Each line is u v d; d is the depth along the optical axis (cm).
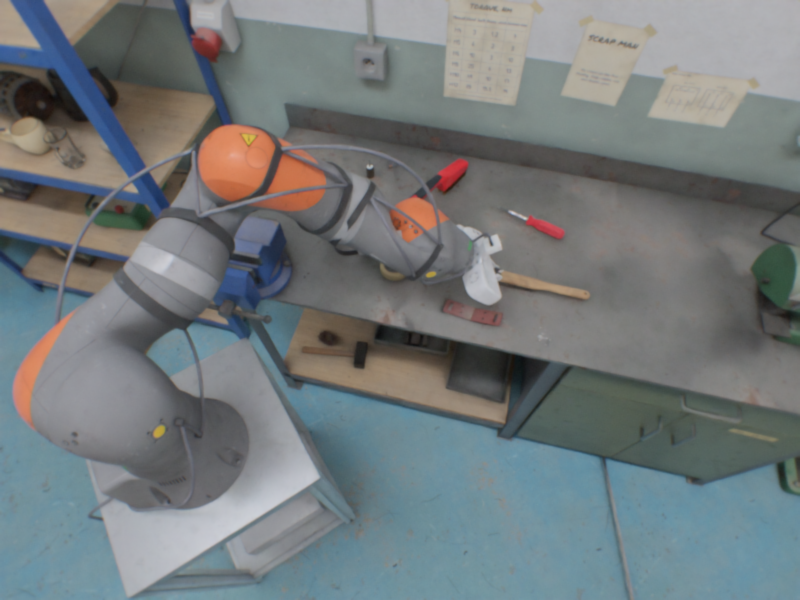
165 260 67.8
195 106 150.1
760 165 128.7
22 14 87.4
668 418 132.0
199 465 88.1
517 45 117.4
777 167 127.8
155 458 70.8
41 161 138.0
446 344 191.2
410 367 186.6
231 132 68.8
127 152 118.1
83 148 140.7
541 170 144.9
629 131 130.2
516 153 142.2
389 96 139.9
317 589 164.6
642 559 168.8
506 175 143.9
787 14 97.0
